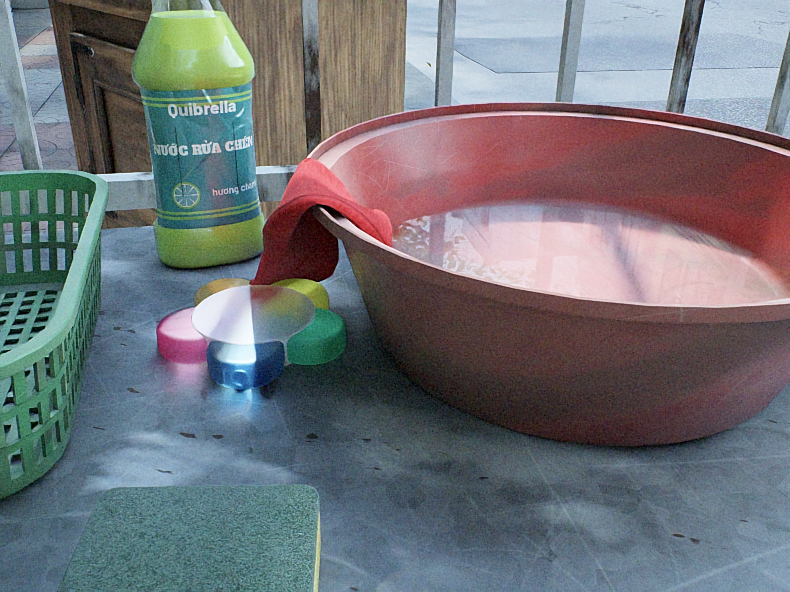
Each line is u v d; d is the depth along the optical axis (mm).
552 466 395
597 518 362
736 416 404
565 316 338
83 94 1614
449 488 378
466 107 618
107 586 281
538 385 377
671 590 324
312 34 717
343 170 511
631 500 373
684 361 351
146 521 311
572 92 801
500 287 326
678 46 816
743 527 358
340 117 1433
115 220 1702
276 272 490
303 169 454
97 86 1559
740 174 560
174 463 391
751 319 316
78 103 1679
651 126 602
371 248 364
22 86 683
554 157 626
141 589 281
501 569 333
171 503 321
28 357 327
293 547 300
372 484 380
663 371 356
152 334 507
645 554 342
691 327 334
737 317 314
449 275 336
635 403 374
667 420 385
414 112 595
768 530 357
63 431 387
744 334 343
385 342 460
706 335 339
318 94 744
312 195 405
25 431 353
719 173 572
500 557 339
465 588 323
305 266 521
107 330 510
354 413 433
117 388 450
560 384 371
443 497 373
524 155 625
